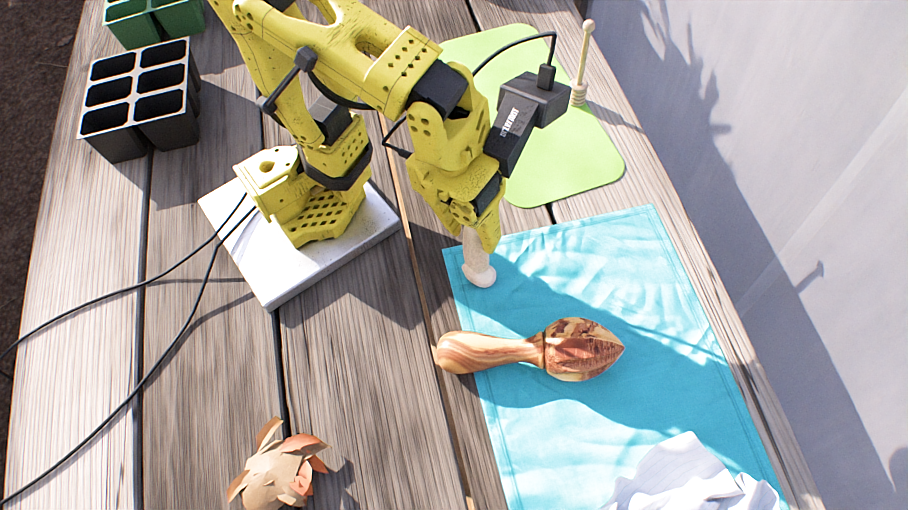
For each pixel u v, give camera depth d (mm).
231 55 723
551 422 477
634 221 571
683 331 512
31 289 563
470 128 405
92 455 476
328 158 477
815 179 1565
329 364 512
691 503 412
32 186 1675
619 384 491
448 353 477
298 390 501
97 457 475
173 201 610
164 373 512
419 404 491
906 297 1370
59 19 2104
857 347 1314
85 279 566
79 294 557
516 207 586
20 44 2045
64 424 490
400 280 551
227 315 540
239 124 661
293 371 510
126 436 484
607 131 632
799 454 453
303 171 529
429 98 367
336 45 366
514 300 534
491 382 497
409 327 526
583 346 459
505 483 454
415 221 583
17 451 478
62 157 652
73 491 460
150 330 535
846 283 1399
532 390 492
